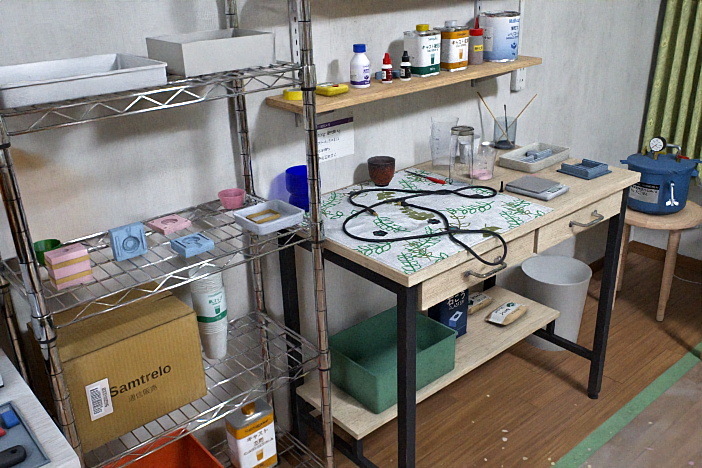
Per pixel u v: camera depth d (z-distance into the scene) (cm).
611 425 199.9
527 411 207.0
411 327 137.8
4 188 96.5
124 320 127.2
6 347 132.3
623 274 272.4
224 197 144.9
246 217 138.7
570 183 176.1
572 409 207.3
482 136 213.0
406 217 157.3
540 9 213.9
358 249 141.5
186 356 131.3
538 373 225.0
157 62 111.3
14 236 99.6
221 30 134.4
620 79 259.4
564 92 236.5
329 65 164.8
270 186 163.4
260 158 159.1
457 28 175.4
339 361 176.9
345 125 173.5
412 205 162.4
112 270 142.4
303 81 125.9
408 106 187.1
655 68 269.3
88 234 136.6
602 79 250.8
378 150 184.2
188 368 132.4
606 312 198.4
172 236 149.5
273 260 170.7
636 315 257.7
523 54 214.8
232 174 155.2
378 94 155.2
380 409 170.2
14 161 123.5
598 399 211.5
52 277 113.6
